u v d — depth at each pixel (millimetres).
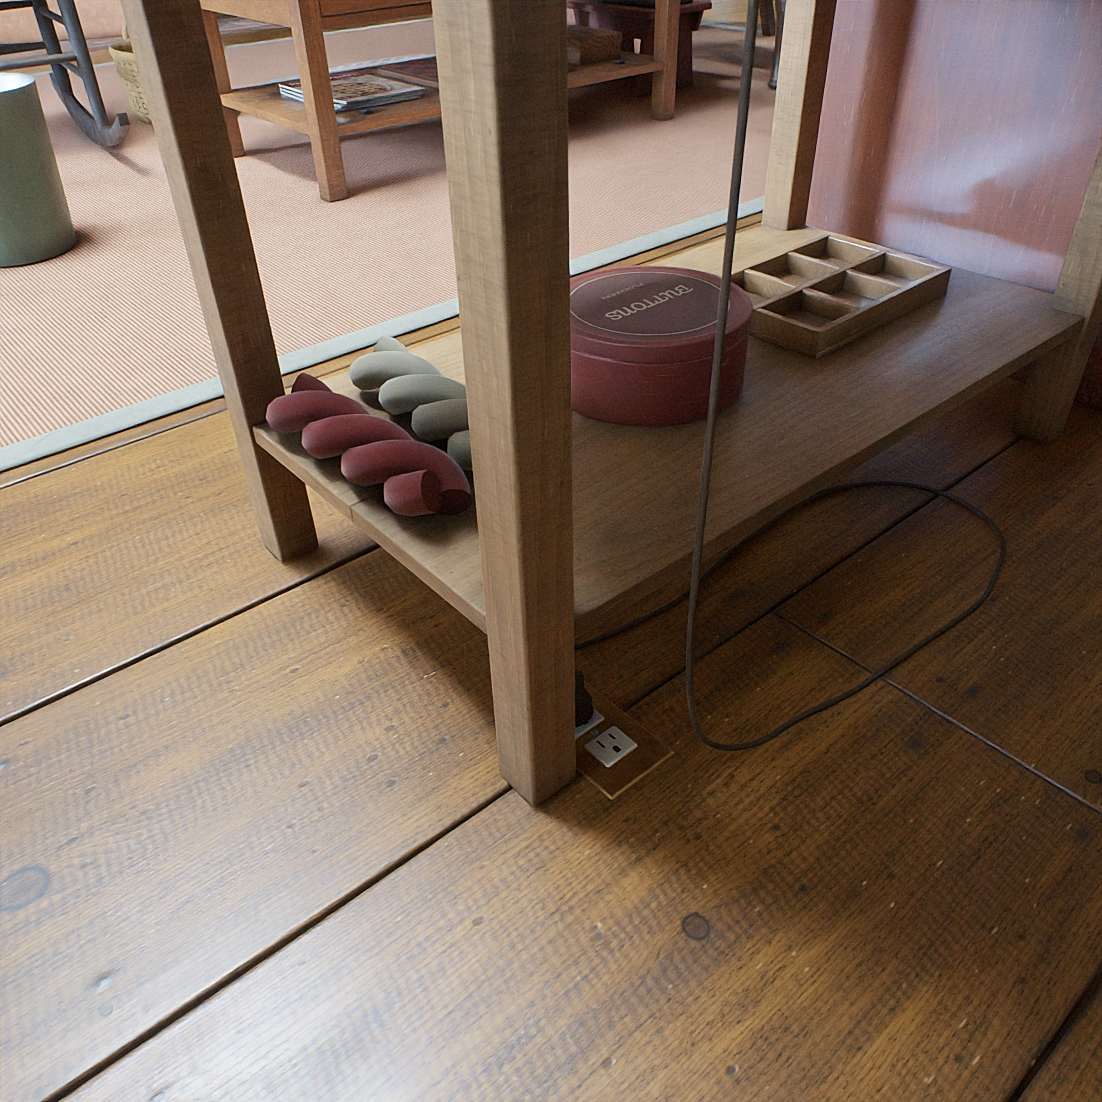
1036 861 653
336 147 1874
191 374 1294
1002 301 1041
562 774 703
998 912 623
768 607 878
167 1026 577
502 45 392
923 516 989
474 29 393
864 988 584
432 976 597
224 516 1022
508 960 604
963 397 886
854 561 930
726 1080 542
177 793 719
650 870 655
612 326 820
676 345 787
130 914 637
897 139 1213
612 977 593
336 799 711
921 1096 533
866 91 1219
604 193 1925
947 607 870
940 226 1216
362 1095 541
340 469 791
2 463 1111
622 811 696
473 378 510
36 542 992
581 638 849
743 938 612
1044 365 1056
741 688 794
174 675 825
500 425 509
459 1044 562
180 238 1763
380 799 710
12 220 1611
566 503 559
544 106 420
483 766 734
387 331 1391
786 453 793
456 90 419
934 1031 562
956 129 1150
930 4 1114
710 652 837
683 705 780
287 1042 566
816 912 626
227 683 815
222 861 669
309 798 712
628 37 2597
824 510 1002
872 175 1260
